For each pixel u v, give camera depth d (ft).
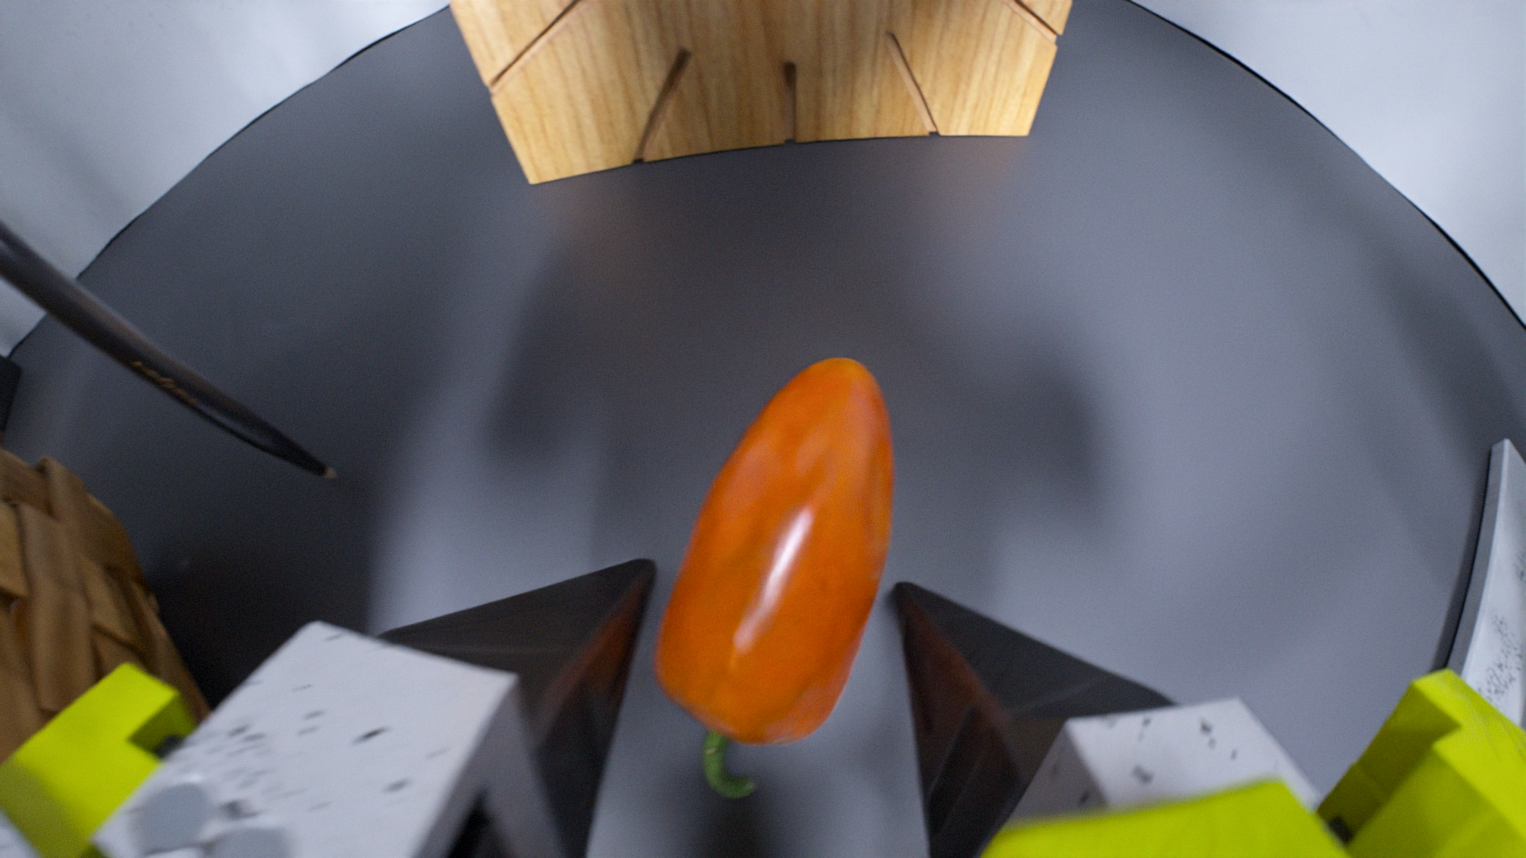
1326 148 0.653
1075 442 0.417
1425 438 0.387
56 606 0.169
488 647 0.184
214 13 0.648
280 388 0.487
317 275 0.568
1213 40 0.816
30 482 0.238
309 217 0.634
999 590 0.368
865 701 0.339
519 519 0.409
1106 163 0.589
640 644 0.363
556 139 0.551
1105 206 0.550
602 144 0.569
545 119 0.524
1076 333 0.467
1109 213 0.544
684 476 0.421
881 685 0.343
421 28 0.959
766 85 0.530
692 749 0.329
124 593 0.271
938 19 0.467
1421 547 0.333
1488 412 0.391
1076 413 0.429
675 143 0.585
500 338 0.494
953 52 0.503
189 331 0.553
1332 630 0.317
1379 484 0.371
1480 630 0.253
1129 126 0.633
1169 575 0.360
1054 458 0.412
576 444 0.438
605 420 0.447
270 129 0.829
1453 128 0.453
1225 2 0.736
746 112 0.559
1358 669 0.296
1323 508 0.368
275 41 0.790
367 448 0.445
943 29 0.478
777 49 0.491
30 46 0.357
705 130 0.574
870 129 0.595
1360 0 0.492
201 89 0.738
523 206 0.585
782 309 0.491
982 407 0.436
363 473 0.433
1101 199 0.555
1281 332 0.462
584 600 0.252
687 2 0.433
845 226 0.538
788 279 0.507
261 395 0.485
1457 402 0.403
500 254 0.549
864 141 0.606
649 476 0.422
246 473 0.439
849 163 0.586
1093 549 0.376
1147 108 0.661
